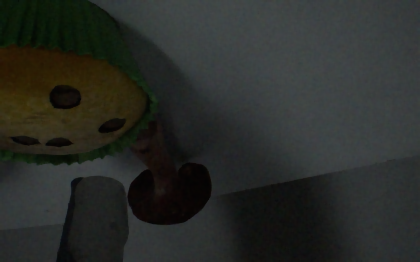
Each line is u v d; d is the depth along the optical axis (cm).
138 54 23.9
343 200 41.4
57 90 19.4
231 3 21.7
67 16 19.9
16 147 21.7
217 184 33.9
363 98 27.2
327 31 23.2
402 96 27.2
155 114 27.6
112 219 14.9
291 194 42.9
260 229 42.6
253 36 23.3
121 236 15.0
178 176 29.6
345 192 41.6
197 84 25.8
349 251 39.9
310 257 40.6
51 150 22.1
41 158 24.7
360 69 25.4
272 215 42.8
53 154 23.3
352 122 28.9
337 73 25.5
